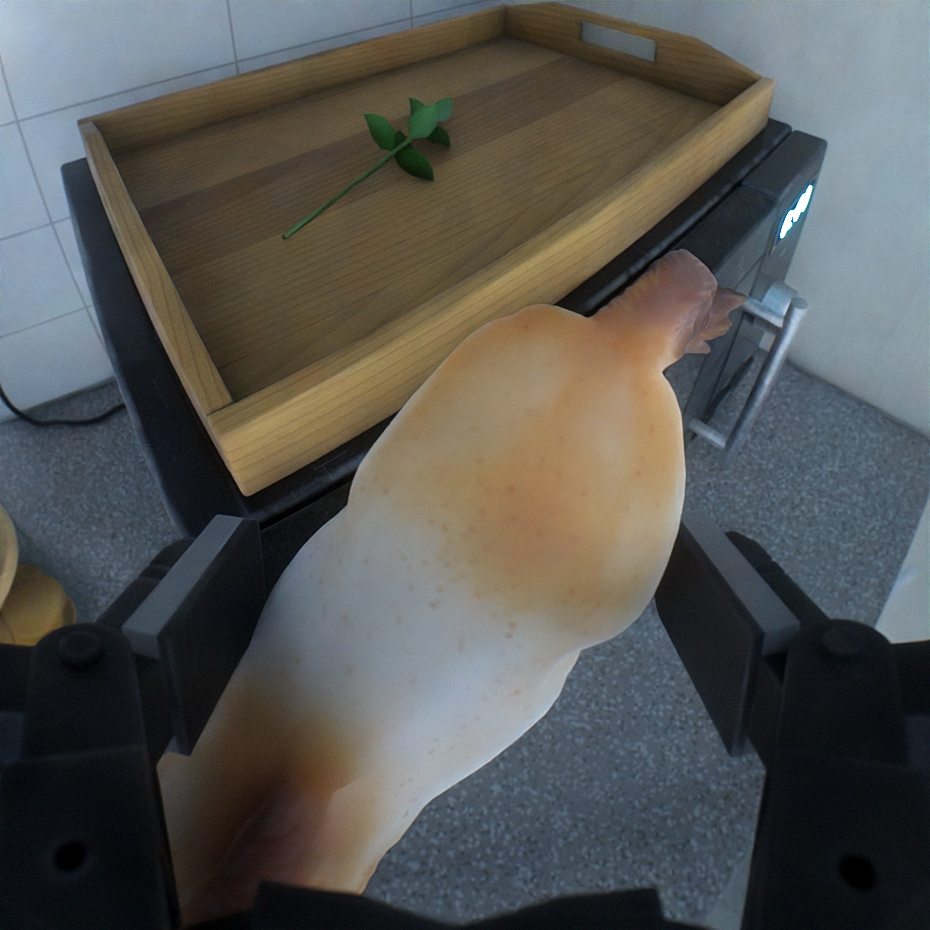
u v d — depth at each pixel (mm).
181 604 55
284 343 225
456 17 557
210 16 489
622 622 55
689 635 59
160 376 214
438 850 161
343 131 408
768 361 306
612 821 166
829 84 425
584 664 264
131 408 197
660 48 453
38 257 439
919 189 372
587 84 470
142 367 218
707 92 427
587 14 506
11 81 396
